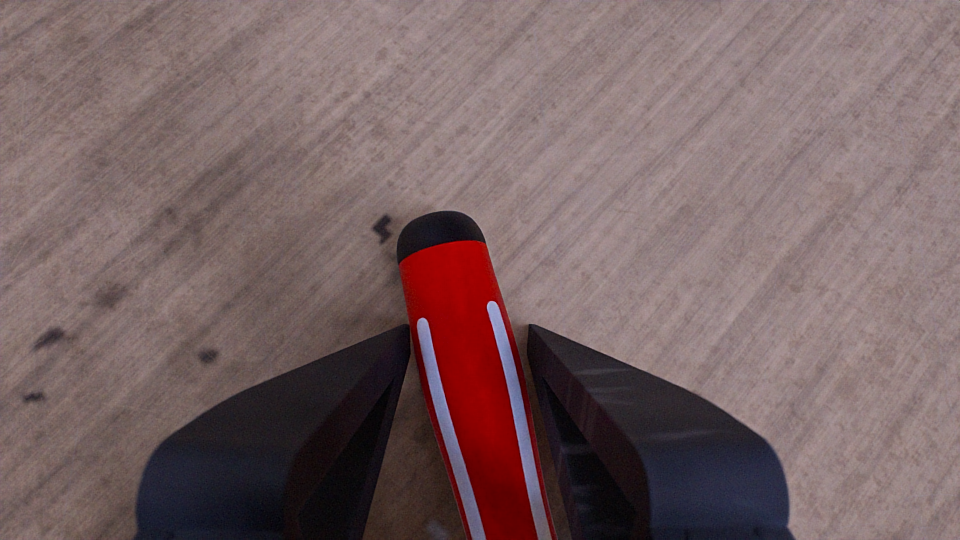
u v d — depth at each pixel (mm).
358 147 169
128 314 155
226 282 158
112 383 150
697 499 69
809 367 153
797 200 166
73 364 151
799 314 157
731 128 172
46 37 177
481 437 123
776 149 170
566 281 159
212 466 69
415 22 181
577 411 100
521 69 177
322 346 153
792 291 159
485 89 175
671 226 164
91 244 160
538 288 158
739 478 70
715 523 70
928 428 150
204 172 166
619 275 160
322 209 164
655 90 175
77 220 162
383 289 158
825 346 155
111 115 171
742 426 78
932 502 145
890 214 165
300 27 180
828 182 168
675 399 89
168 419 148
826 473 146
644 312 157
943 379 153
